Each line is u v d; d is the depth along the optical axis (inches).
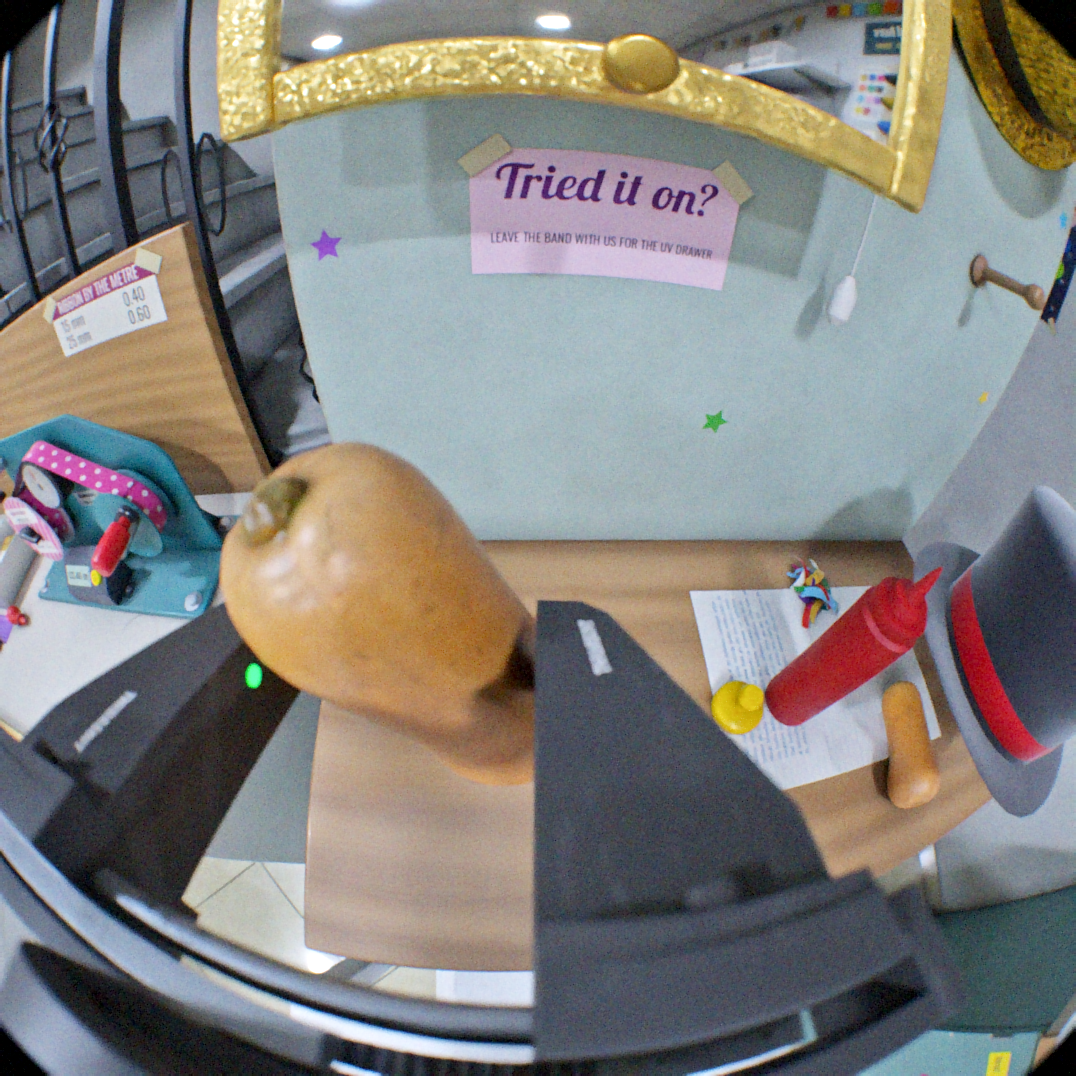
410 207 8.06
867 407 12.76
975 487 32.18
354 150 6.62
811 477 15.62
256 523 2.30
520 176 7.67
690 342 11.32
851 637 9.61
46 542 10.03
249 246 28.15
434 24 2.95
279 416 20.93
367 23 2.69
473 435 13.74
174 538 12.83
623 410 13.22
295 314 28.52
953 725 12.44
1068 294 12.75
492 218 8.49
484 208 8.27
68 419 7.93
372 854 10.08
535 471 15.08
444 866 10.12
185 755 2.00
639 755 2.13
